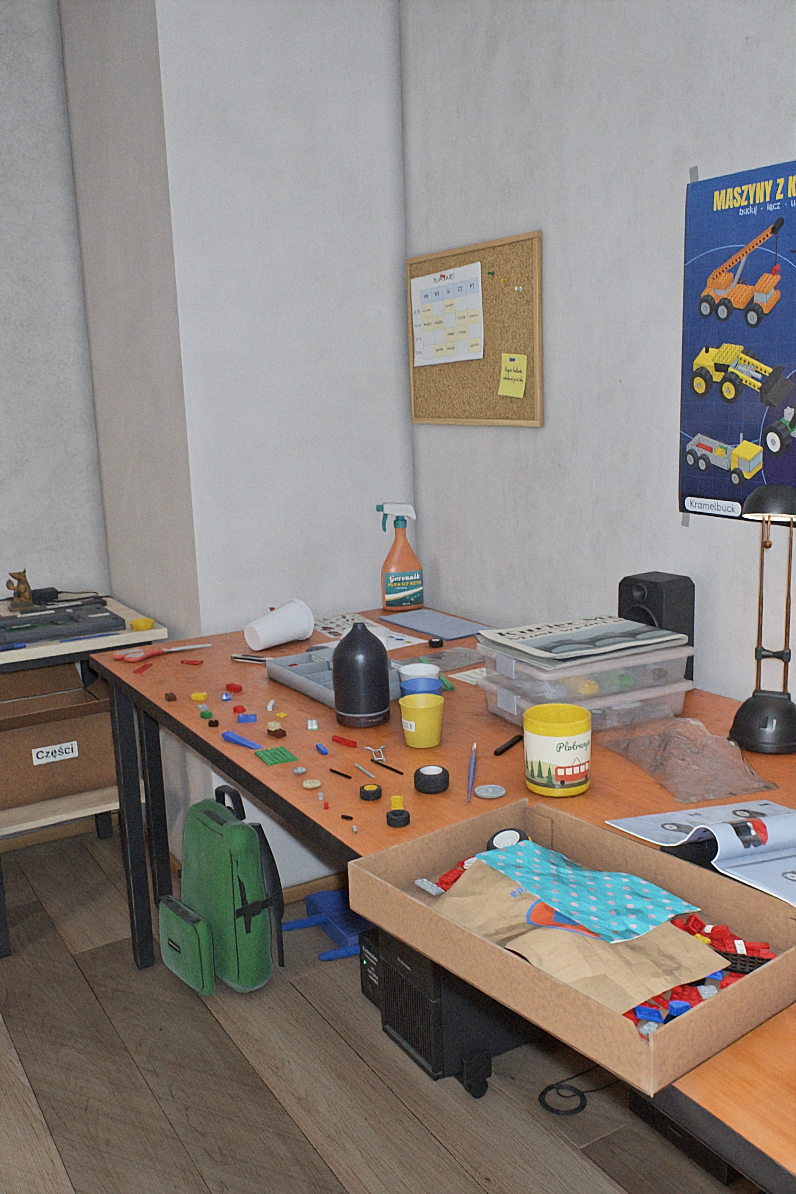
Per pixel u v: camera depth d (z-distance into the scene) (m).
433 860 1.246
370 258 2.615
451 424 2.590
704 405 1.894
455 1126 1.915
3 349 2.926
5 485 2.982
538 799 1.468
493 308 2.369
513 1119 1.927
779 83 1.680
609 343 2.084
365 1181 1.792
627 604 1.946
